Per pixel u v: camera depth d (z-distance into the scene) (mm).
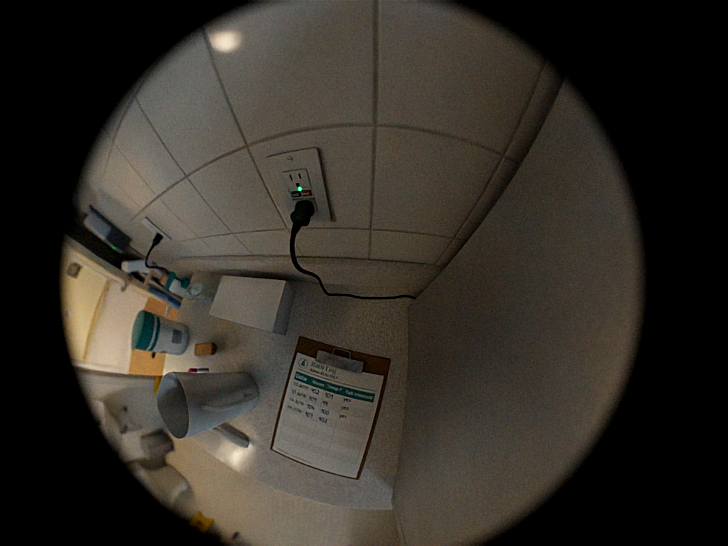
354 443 217
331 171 152
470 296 120
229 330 345
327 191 179
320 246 291
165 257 394
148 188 113
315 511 395
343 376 290
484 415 65
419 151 118
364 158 135
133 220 169
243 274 406
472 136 87
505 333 72
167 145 72
